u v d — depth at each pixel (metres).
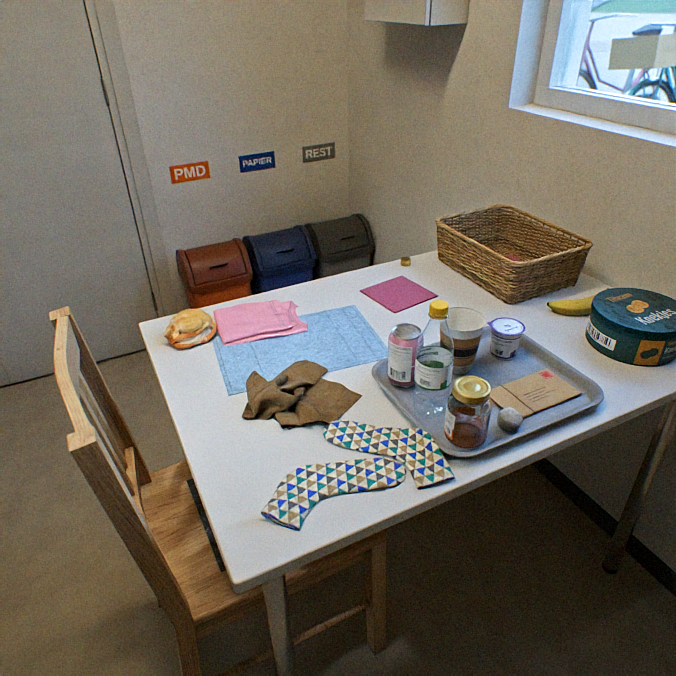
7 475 1.900
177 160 2.188
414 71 1.907
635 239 1.306
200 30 2.004
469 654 1.359
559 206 1.486
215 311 1.293
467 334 1.016
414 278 1.443
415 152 2.028
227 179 2.315
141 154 2.105
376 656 1.361
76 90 1.924
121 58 1.925
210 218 2.364
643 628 1.403
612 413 0.981
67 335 0.936
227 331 1.215
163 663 1.359
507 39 1.498
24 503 1.794
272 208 2.471
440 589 1.506
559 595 1.483
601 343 1.126
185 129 2.145
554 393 1.016
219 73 2.103
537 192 1.544
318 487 0.846
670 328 1.058
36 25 1.789
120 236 2.232
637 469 1.481
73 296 2.265
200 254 2.206
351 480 0.856
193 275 2.409
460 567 1.560
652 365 1.092
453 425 0.895
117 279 2.312
